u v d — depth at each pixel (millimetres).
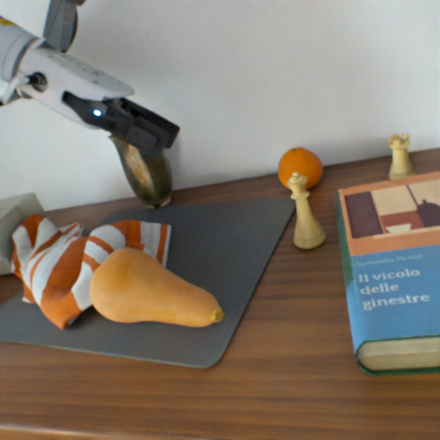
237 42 531
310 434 239
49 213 741
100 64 594
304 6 491
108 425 286
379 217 362
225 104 577
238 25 521
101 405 304
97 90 421
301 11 495
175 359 321
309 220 399
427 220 338
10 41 435
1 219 542
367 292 284
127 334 365
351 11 482
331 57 512
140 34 558
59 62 428
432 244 309
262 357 301
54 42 446
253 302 359
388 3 468
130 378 320
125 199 691
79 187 719
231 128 593
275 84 546
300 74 532
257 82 551
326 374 272
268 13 505
